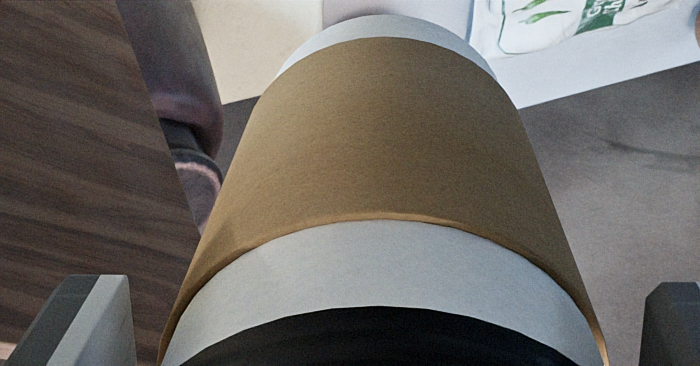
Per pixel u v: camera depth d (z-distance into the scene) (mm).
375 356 133
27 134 372
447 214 155
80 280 153
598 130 1023
